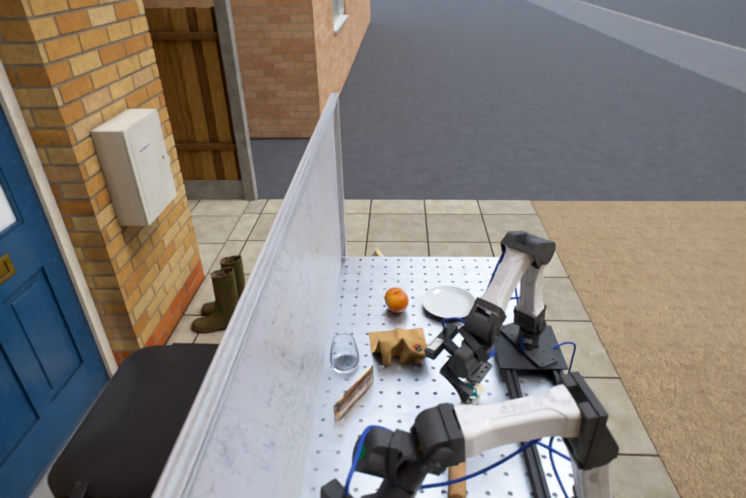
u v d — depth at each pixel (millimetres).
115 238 2307
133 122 2204
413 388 1455
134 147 2187
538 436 773
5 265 1894
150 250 2630
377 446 745
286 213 969
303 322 1204
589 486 861
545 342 1556
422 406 1397
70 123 1984
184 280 3053
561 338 2784
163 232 2774
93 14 2131
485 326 1203
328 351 1596
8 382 1926
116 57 2302
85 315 2363
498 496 1163
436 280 1922
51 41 1880
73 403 2288
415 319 1724
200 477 565
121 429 1128
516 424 753
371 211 4167
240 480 713
